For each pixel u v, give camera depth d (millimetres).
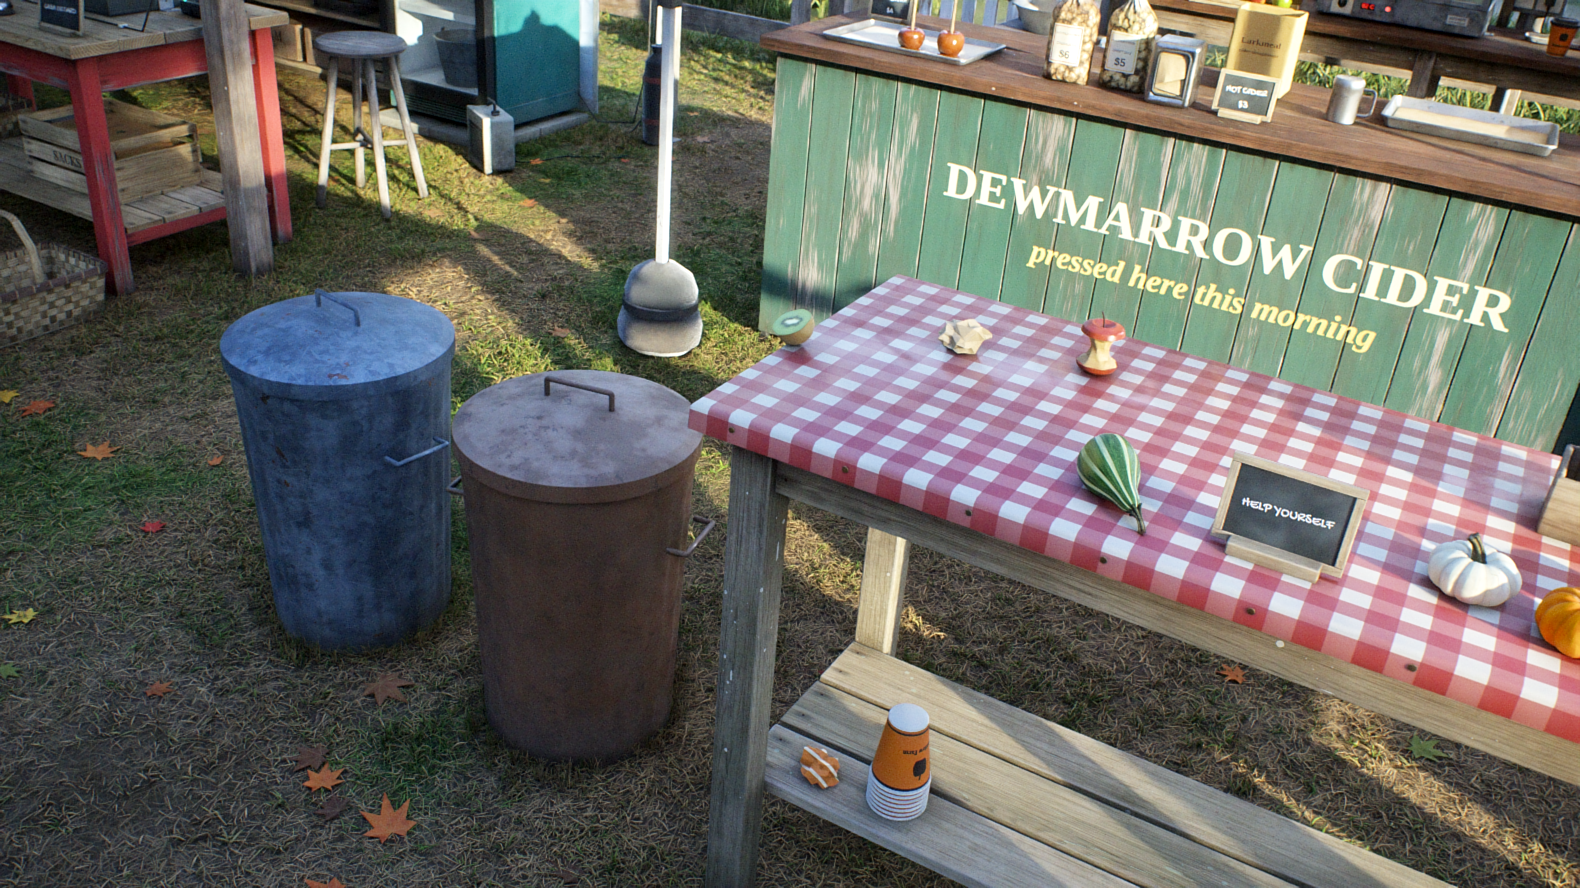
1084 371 1809
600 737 2299
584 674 2214
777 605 1810
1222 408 1738
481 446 2072
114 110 4415
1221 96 3131
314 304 2446
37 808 2142
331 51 4437
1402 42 4597
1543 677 1258
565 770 2287
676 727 2421
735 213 5036
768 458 1652
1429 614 1340
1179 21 4995
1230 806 2005
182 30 3822
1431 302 2995
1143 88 3282
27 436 3183
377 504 2408
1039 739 2110
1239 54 3374
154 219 3993
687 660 2599
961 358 1817
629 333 3825
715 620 2736
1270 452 1636
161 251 4283
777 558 1761
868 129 3560
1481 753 2542
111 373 3497
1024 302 3519
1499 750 1325
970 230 3519
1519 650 1295
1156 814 1978
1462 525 1509
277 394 2252
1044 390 1745
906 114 3486
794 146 3698
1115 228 3312
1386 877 1897
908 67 3381
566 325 4007
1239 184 3115
